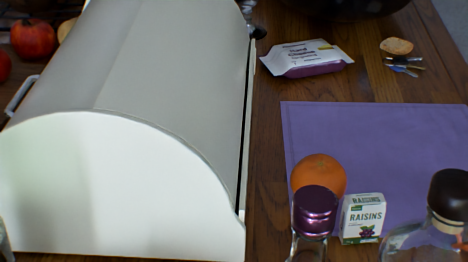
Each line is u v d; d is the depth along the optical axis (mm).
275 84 897
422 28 1073
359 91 883
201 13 725
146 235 574
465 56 2289
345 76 921
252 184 700
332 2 987
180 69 598
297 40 1024
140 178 534
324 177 636
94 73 564
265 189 693
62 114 500
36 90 582
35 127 509
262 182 703
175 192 541
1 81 831
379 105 850
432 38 1039
